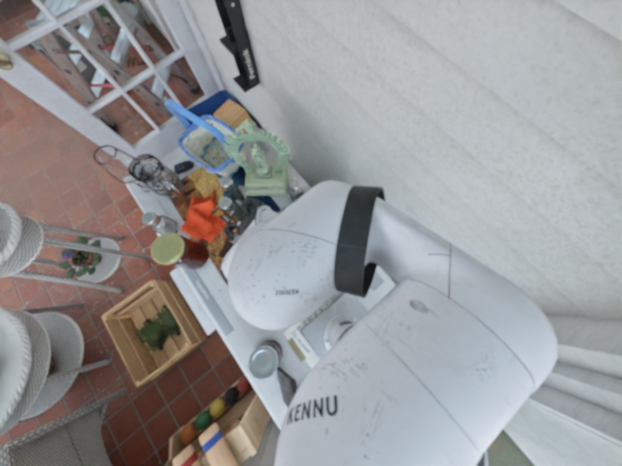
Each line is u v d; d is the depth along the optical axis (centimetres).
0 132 189.8
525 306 11.0
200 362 140.5
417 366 10.7
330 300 69.5
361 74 51.5
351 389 11.1
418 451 9.4
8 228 90.1
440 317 11.5
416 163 55.1
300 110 86.7
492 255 53.2
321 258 16.1
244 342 66.3
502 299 11.2
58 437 98.3
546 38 26.1
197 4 103.7
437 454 9.4
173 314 130.4
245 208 61.4
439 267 13.2
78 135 188.5
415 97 43.5
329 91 64.7
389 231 15.3
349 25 45.6
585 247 35.8
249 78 95.0
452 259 12.8
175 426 131.2
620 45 22.6
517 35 27.7
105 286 139.5
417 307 12.7
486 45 30.4
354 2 42.2
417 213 66.8
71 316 148.4
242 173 82.0
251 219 55.4
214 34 110.4
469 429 9.8
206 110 151.6
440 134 45.0
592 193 31.5
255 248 16.6
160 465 126.1
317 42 56.2
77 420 108.2
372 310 14.8
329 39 52.9
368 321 13.8
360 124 62.5
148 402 134.6
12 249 88.6
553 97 28.3
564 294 43.9
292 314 16.4
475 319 11.0
